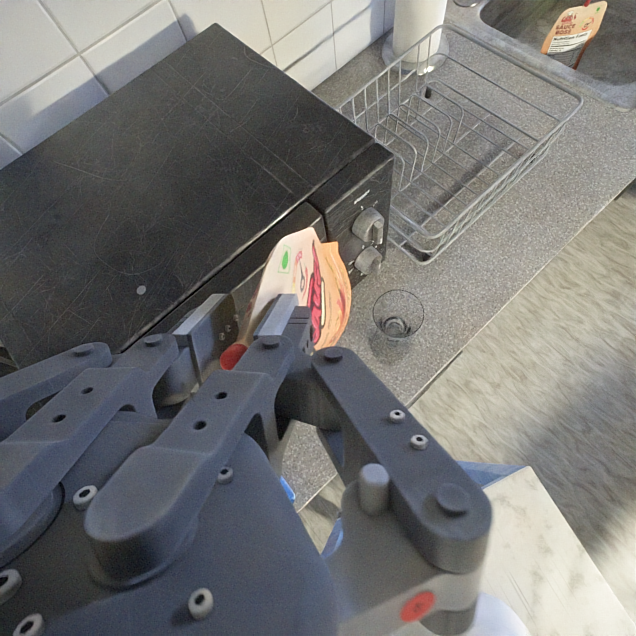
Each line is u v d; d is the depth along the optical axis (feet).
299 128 1.507
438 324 2.083
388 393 0.275
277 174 1.440
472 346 4.992
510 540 2.108
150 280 1.344
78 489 0.217
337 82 2.781
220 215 1.406
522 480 2.200
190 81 1.669
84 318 1.322
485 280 2.138
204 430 0.226
